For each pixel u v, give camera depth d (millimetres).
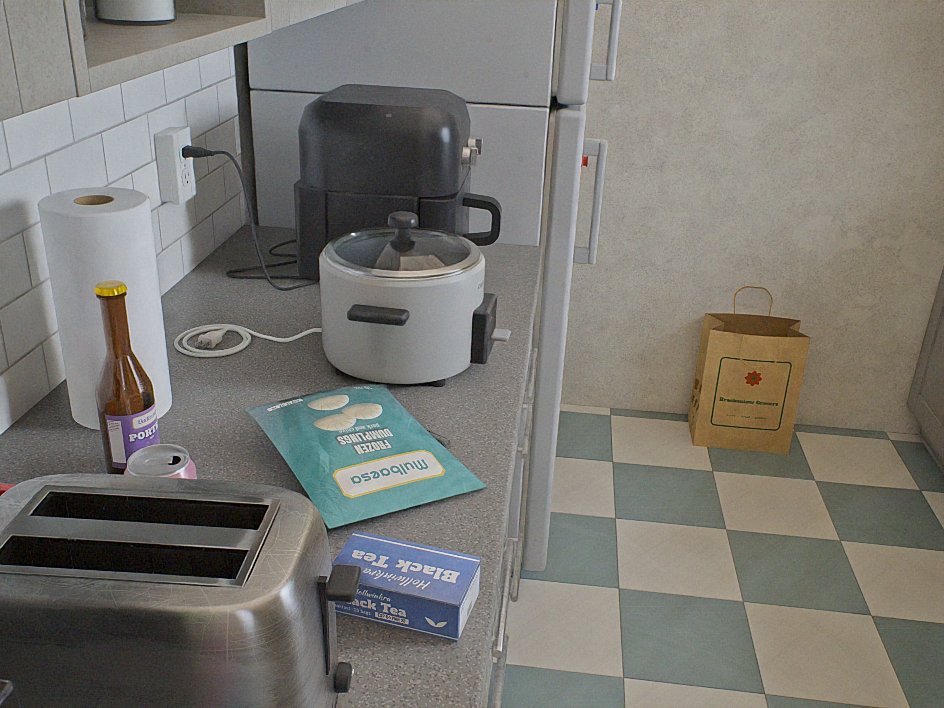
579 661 2116
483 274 1315
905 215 2853
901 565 2491
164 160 1514
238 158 1891
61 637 608
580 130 1822
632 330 3106
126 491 715
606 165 2888
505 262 1808
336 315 1278
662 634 2208
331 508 996
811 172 2830
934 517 2703
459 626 850
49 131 1203
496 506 1051
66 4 646
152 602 604
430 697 791
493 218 1686
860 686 2086
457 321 1278
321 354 1397
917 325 2993
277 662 624
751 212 2900
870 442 3087
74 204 1087
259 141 1901
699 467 2899
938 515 2714
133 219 1087
